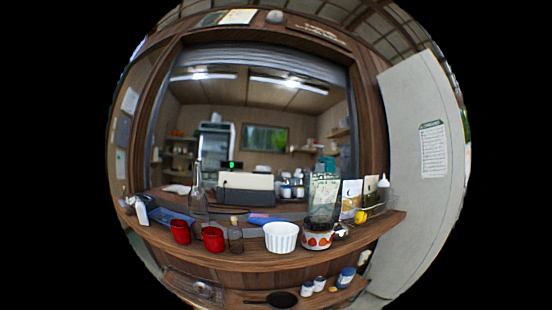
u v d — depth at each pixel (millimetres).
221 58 681
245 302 267
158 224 219
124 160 609
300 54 825
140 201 174
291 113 3226
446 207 201
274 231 360
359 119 839
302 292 393
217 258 207
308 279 539
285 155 3081
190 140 2285
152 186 1400
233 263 215
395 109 662
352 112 961
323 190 495
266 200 734
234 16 538
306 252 289
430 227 268
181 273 300
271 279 482
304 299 355
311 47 765
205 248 231
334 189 508
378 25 1158
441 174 302
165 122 1857
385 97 737
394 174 664
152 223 199
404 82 541
